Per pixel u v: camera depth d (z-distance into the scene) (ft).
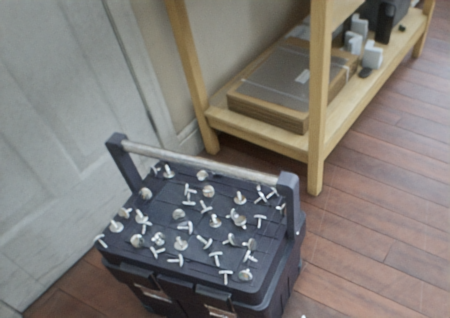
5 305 3.533
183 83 4.324
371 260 4.185
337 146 5.177
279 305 3.546
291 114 4.137
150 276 2.871
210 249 2.830
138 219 2.936
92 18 3.118
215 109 4.488
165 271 2.798
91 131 3.567
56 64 3.035
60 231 3.724
